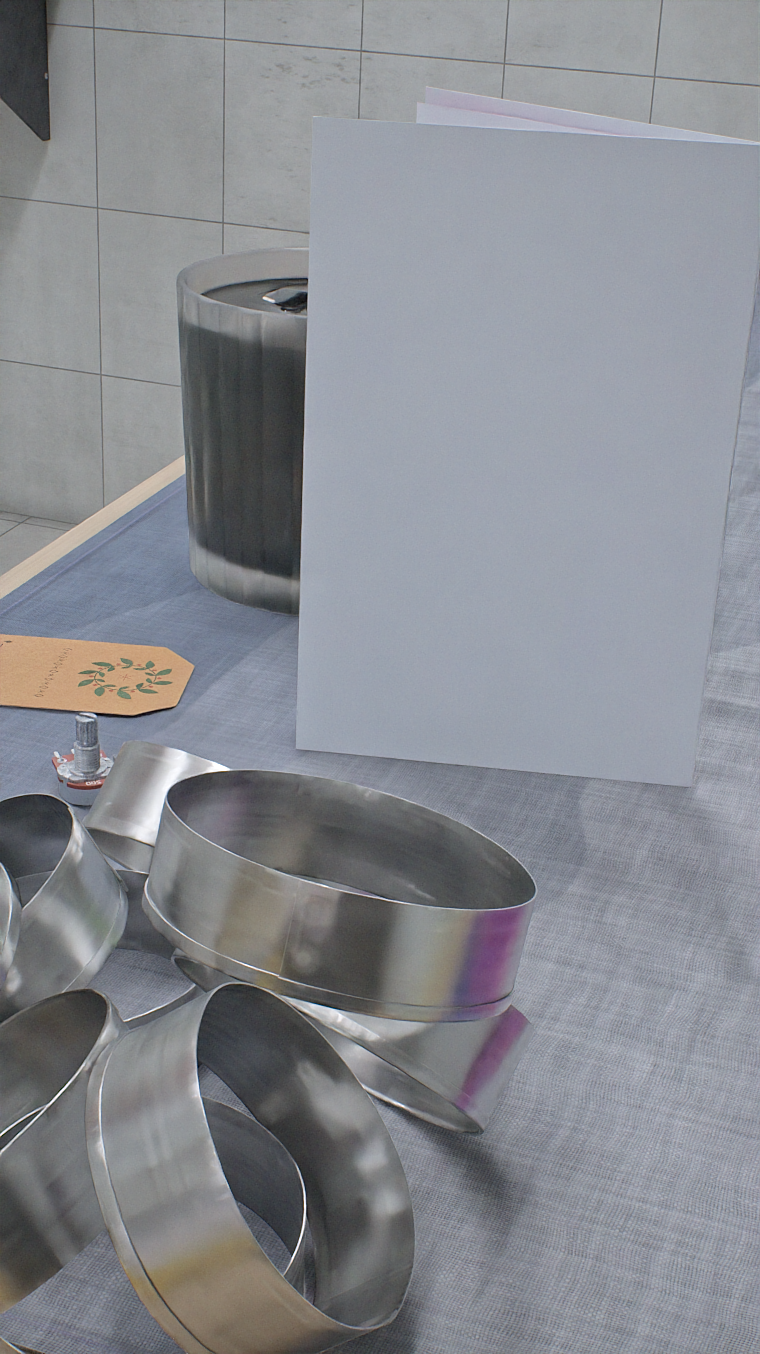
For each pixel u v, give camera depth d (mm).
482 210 472
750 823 515
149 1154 293
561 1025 425
